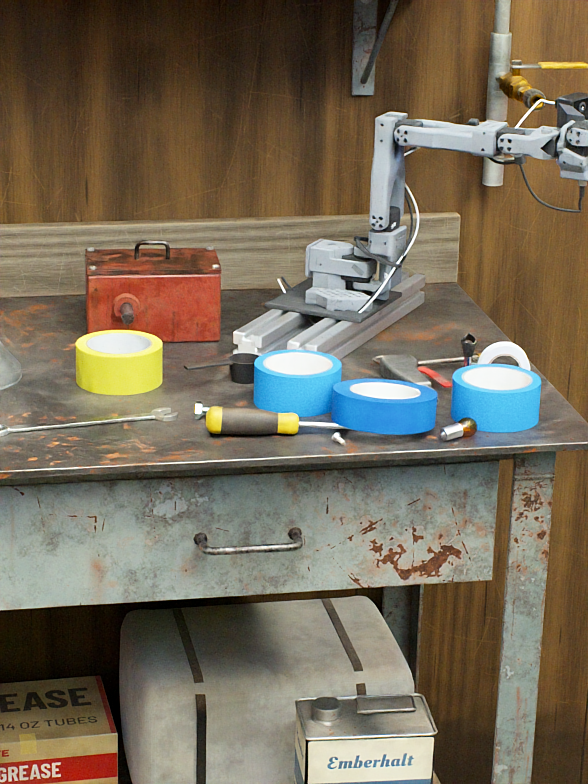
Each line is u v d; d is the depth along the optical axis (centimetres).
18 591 224.6
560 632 309.8
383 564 232.5
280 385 230.2
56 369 244.7
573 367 294.8
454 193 281.9
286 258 277.8
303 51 270.8
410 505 230.6
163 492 224.0
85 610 292.7
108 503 223.2
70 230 270.4
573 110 242.0
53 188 270.4
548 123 281.1
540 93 257.7
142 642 277.0
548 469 231.6
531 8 275.0
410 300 270.1
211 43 267.9
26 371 243.7
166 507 224.7
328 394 231.7
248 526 227.5
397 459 228.1
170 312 254.0
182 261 255.8
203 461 217.4
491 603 305.6
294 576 230.8
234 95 271.0
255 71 270.4
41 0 261.6
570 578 306.9
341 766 250.4
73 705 280.0
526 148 239.7
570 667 312.3
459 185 281.7
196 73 268.9
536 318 290.9
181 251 260.2
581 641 311.1
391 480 229.0
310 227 276.9
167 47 267.0
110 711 278.6
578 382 295.8
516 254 286.9
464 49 275.1
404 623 300.6
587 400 297.1
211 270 252.8
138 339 242.9
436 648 306.4
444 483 230.5
